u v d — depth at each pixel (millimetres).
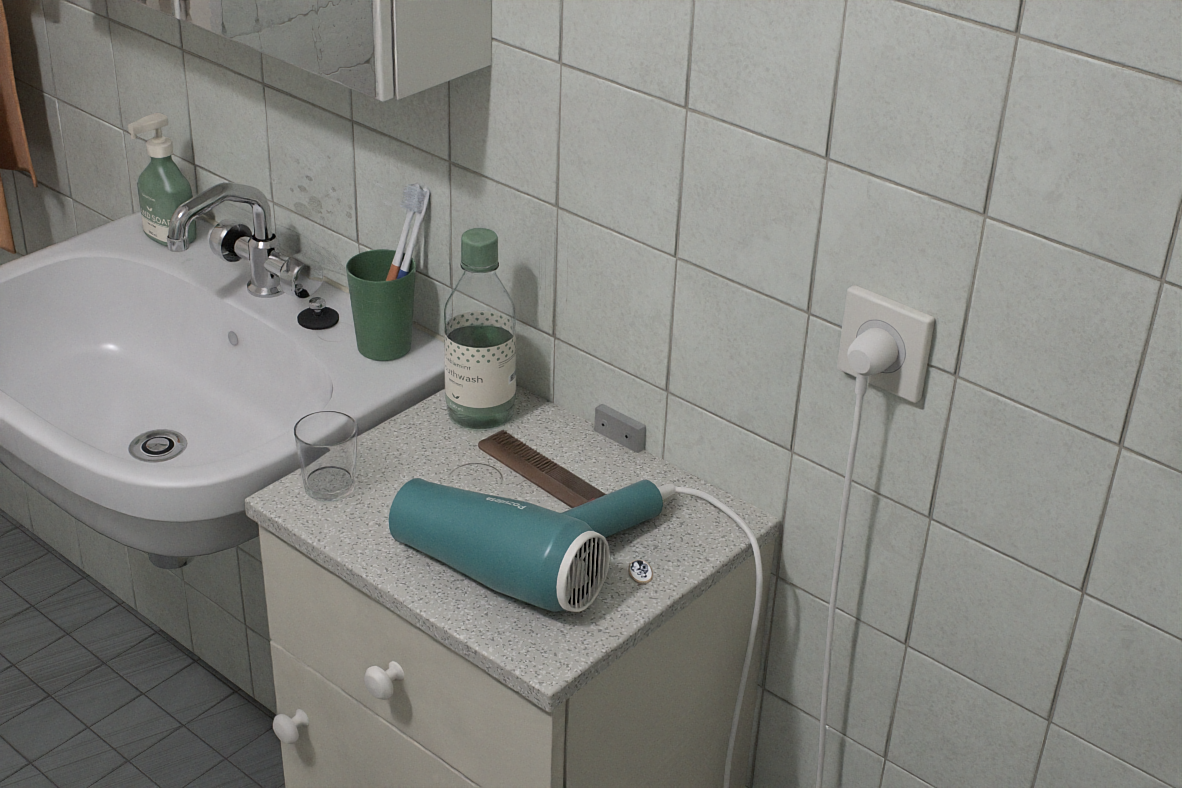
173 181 1964
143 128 1923
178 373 1995
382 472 1639
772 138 1416
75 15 2088
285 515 1575
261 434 1902
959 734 1553
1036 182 1258
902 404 1437
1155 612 1345
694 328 1571
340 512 1582
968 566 1461
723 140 1452
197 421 1930
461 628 1445
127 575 2674
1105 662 1401
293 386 1863
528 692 1397
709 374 1583
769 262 1474
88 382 1987
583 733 1459
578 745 1461
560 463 1663
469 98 1652
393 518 1510
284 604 1648
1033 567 1415
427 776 1595
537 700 1393
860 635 1589
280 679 1722
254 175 1963
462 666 1470
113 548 2668
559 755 1443
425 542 1491
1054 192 1251
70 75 2156
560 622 1456
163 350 2009
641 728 1546
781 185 1429
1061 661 1434
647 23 1455
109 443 1888
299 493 1605
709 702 1643
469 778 1543
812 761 1712
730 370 1561
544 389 1760
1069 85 1207
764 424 1560
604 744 1499
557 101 1571
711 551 1549
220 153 1992
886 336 1394
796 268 1456
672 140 1492
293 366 1850
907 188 1343
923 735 1586
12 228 2448
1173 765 1396
